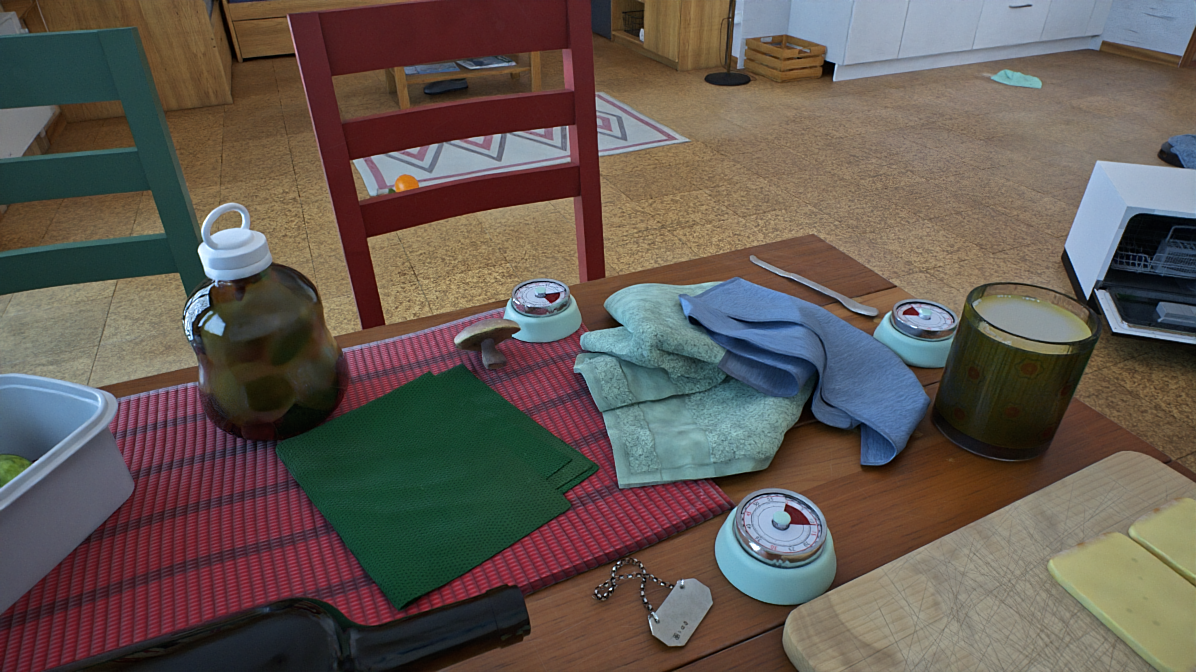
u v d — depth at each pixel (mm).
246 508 460
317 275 2328
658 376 539
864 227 2572
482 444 501
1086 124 3545
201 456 501
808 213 2681
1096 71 4441
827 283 699
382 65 949
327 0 4993
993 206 2713
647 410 528
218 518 453
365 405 527
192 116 3889
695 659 371
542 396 552
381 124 970
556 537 435
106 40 805
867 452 495
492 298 2186
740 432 485
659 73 4521
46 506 409
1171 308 1854
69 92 828
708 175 3023
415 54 965
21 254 884
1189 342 1776
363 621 388
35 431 488
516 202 1110
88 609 397
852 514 451
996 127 3519
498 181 1082
